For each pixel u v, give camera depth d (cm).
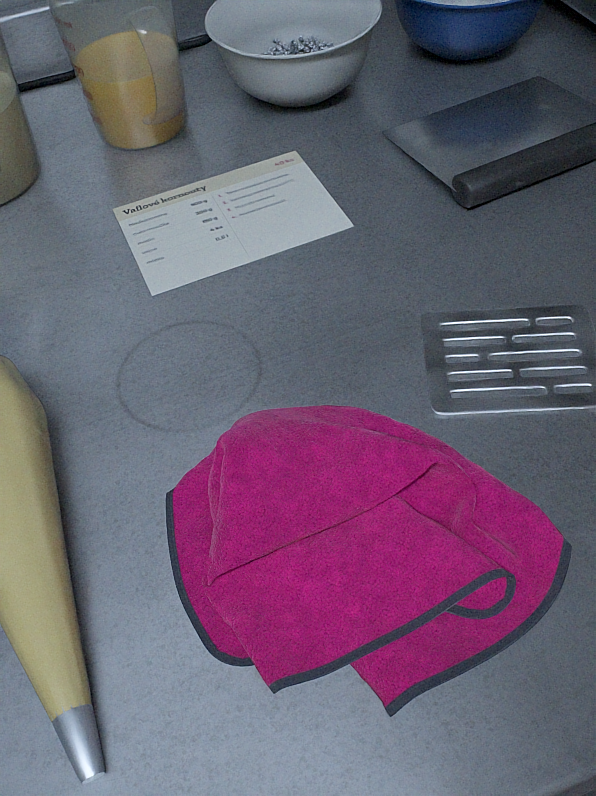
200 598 38.7
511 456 42.7
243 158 62.3
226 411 46.3
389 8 76.0
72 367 49.6
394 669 34.8
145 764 34.3
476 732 34.0
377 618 36.4
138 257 55.6
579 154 56.5
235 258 54.6
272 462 39.2
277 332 50.0
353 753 33.9
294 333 49.8
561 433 43.4
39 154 65.1
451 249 53.6
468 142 60.1
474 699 34.9
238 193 59.3
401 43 71.6
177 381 48.1
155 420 46.3
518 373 46.0
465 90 65.9
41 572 36.7
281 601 37.8
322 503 38.6
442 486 39.9
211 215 57.9
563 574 37.2
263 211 57.7
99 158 64.0
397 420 44.9
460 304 50.2
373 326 49.6
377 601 36.8
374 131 63.2
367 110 65.2
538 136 59.4
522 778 32.7
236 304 51.9
